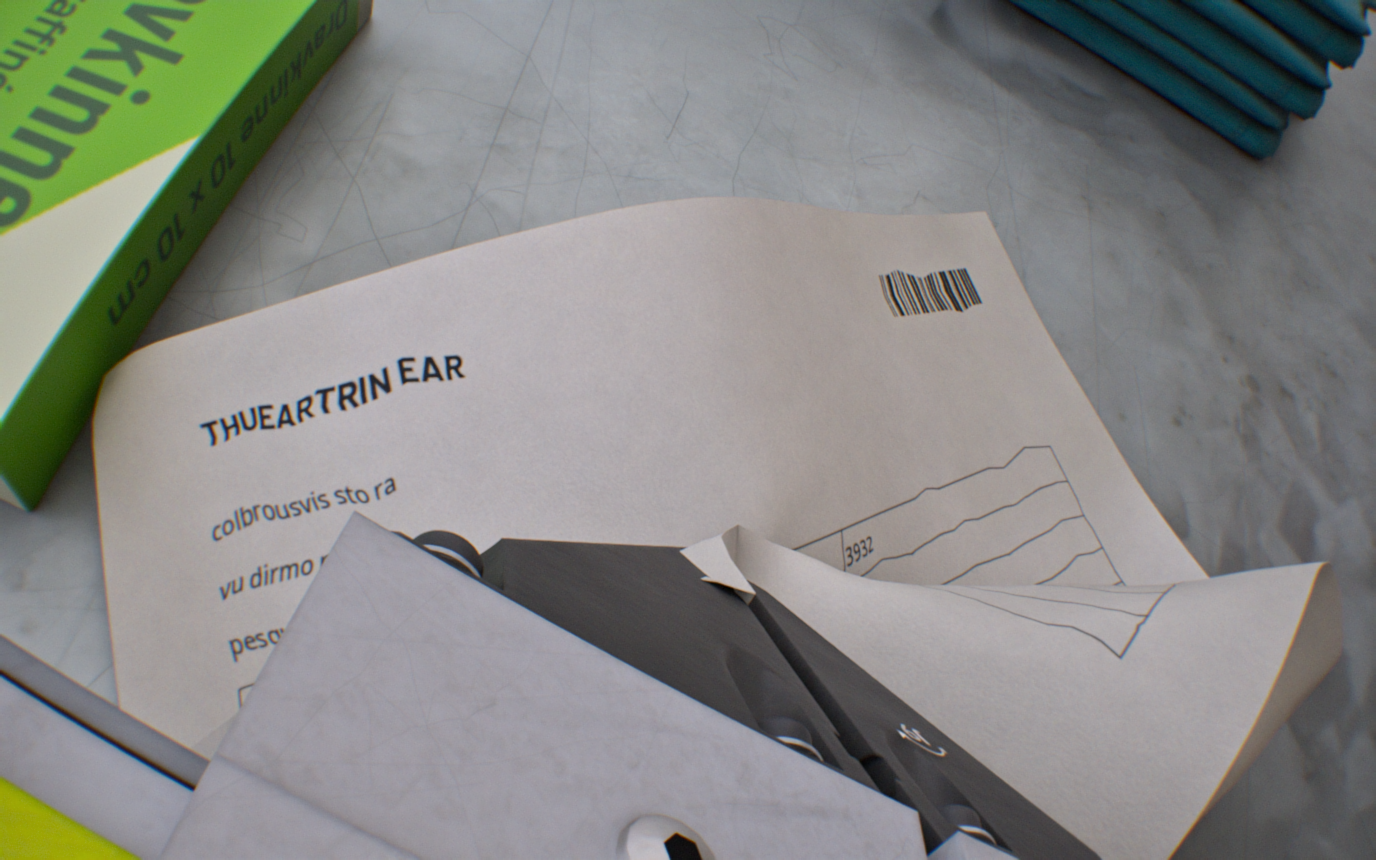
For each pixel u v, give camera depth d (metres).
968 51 0.277
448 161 0.202
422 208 0.195
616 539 0.146
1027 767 0.117
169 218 0.158
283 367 0.150
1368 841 0.196
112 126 0.154
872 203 0.234
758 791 0.057
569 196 0.208
